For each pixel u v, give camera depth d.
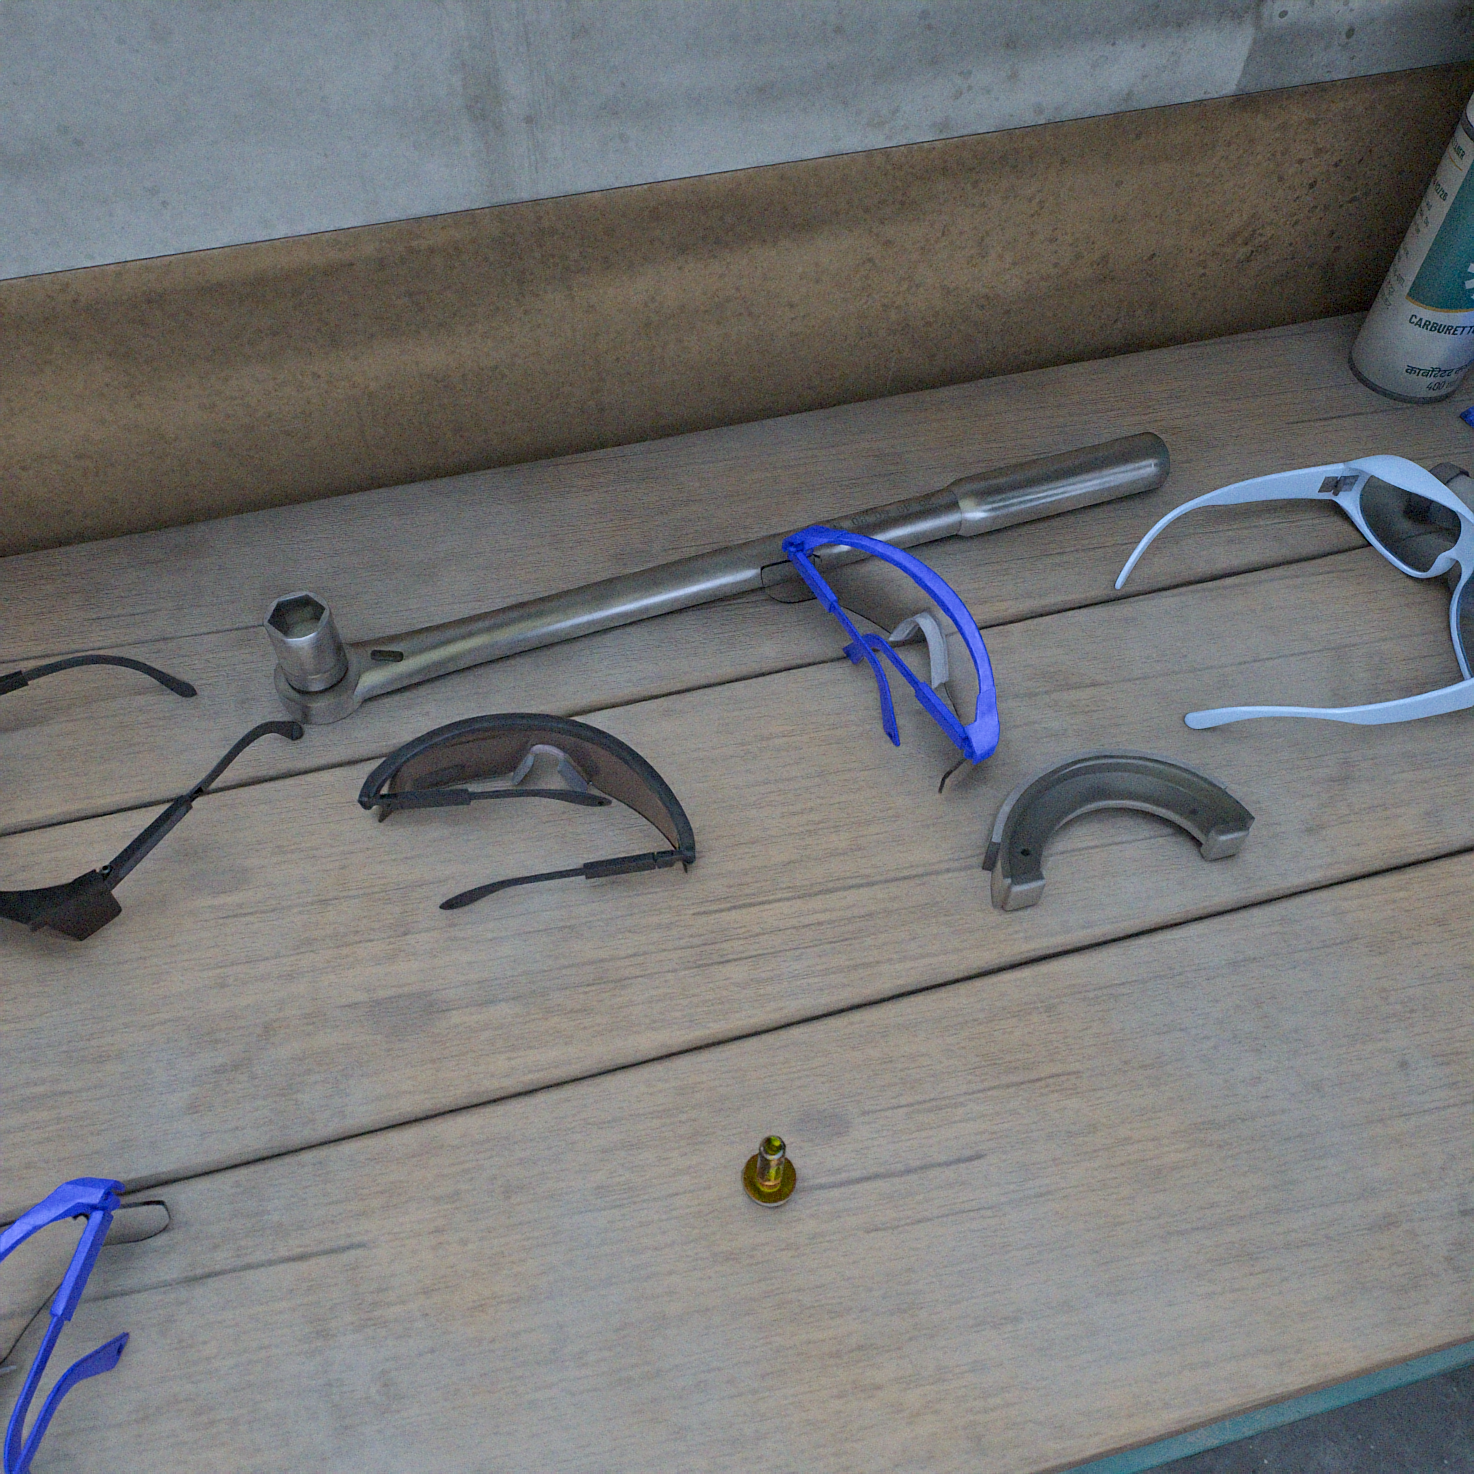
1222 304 0.826
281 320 0.663
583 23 0.588
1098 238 0.759
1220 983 0.572
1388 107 0.741
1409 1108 0.540
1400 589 0.705
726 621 0.690
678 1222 0.512
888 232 0.718
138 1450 0.466
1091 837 0.615
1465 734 0.650
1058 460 0.718
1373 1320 0.493
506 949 0.580
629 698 0.663
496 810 0.622
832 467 0.758
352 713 0.654
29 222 0.592
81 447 0.690
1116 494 0.730
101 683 0.664
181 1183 0.521
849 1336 0.489
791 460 0.761
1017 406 0.789
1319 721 0.654
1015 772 0.636
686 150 0.649
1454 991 0.570
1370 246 0.820
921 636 0.687
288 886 0.597
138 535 0.724
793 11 0.609
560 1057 0.551
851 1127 0.534
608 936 0.584
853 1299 0.496
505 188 0.640
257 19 0.552
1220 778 0.634
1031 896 0.583
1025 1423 0.472
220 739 0.645
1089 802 0.608
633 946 0.581
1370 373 0.795
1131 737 0.648
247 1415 0.473
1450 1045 0.556
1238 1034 0.559
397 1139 0.531
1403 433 0.777
